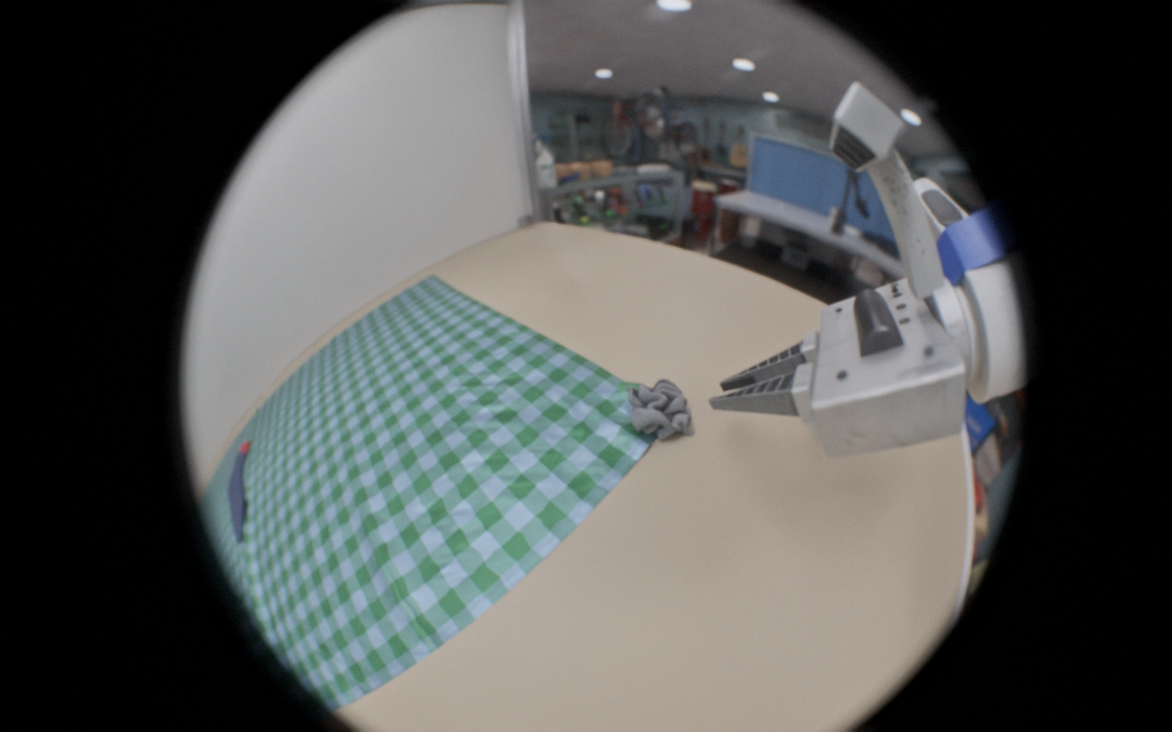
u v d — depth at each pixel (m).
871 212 1.651
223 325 0.201
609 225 2.776
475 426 0.291
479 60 0.387
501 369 0.353
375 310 0.543
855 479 0.210
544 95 3.424
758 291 0.477
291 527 0.172
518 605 0.168
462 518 0.218
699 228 2.780
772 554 0.180
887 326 0.088
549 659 0.138
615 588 0.179
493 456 0.264
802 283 1.907
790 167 2.002
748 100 3.163
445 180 0.592
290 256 0.339
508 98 0.548
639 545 0.202
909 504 0.167
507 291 0.511
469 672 0.121
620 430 0.275
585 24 1.060
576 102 3.961
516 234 0.807
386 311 0.526
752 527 0.201
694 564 0.186
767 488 0.223
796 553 0.176
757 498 0.218
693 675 0.121
